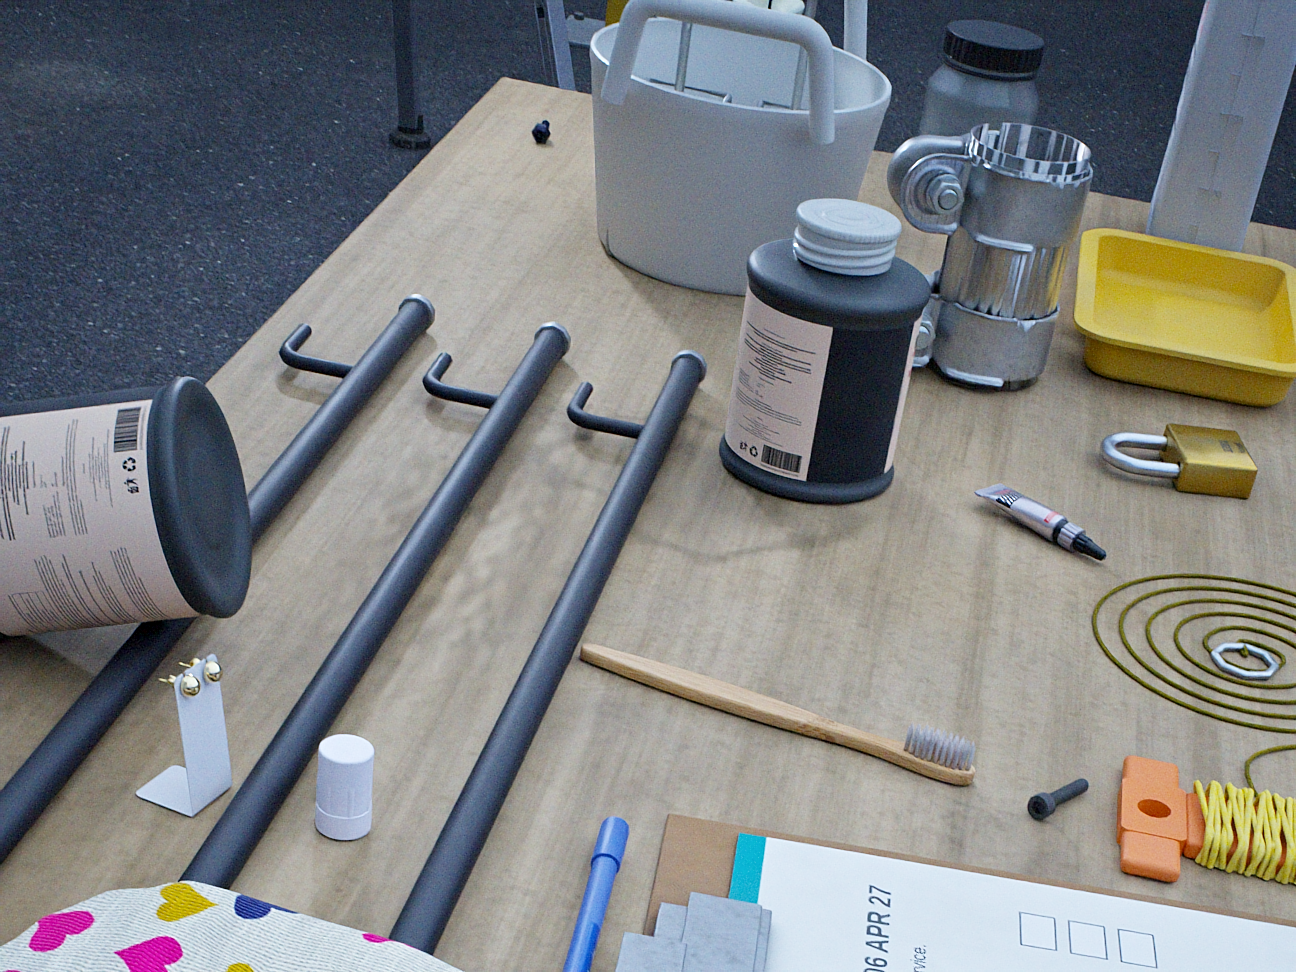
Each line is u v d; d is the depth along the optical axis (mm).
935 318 1217
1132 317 1345
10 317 3309
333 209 3888
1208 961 794
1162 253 1388
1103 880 837
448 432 1081
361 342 1156
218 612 830
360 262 1248
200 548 822
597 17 5181
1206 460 1141
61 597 817
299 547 962
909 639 974
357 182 4020
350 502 1004
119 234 3643
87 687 819
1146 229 1455
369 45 4728
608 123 1261
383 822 800
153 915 699
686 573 995
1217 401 1262
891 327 1030
